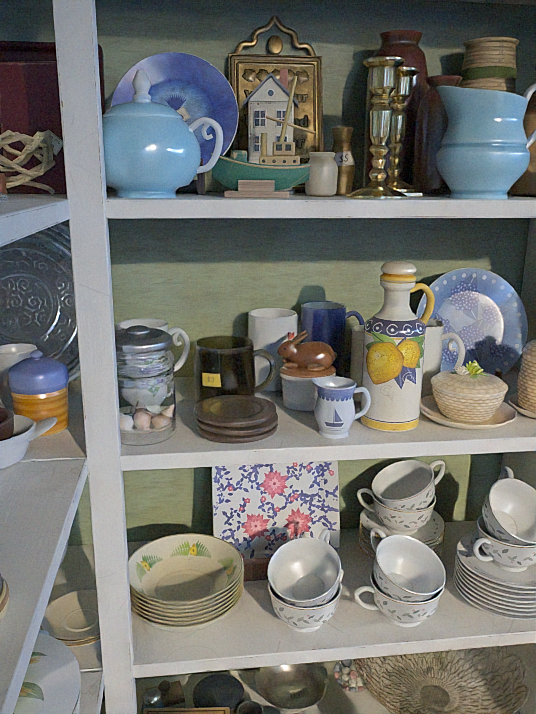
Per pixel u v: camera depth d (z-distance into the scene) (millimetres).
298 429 806
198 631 866
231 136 820
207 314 988
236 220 956
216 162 725
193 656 821
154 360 845
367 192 711
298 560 915
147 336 734
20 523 585
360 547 1033
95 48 610
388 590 855
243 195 719
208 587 890
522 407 858
